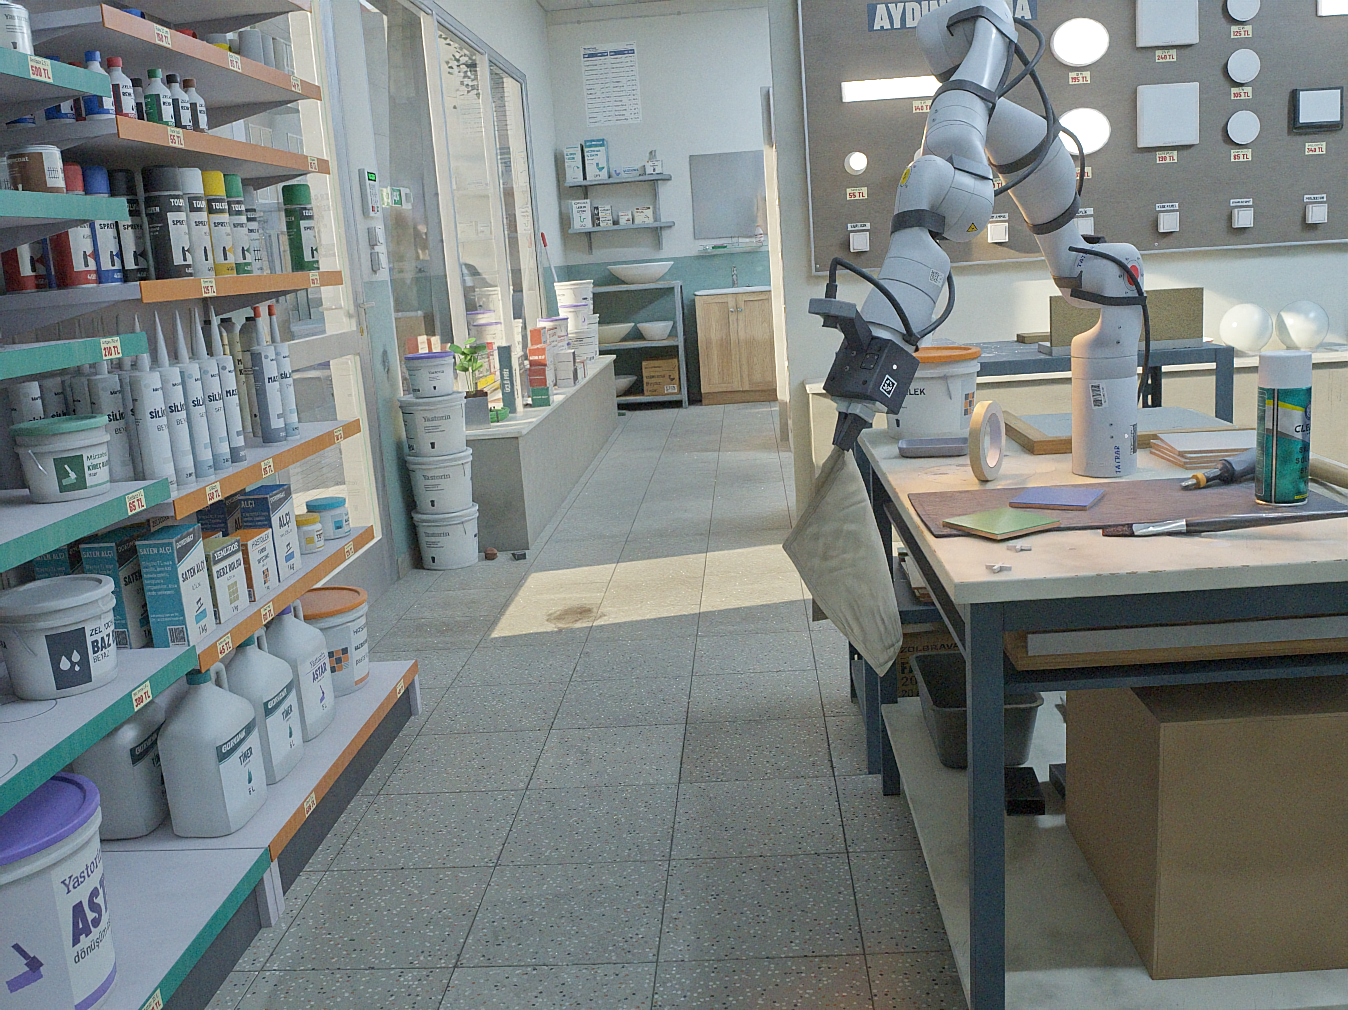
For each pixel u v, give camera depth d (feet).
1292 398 4.621
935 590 5.575
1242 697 4.641
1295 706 4.511
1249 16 13.869
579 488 19.626
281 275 8.120
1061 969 4.827
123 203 6.040
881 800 7.884
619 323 29.739
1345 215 14.362
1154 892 4.629
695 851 7.392
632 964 6.237
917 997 5.772
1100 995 4.636
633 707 9.863
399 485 14.775
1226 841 4.555
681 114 28.906
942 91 4.469
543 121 27.446
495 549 15.267
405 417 14.558
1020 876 5.569
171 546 6.616
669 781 8.423
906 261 4.131
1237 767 4.489
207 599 7.014
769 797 8.054
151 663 6.316
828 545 4.212
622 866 7.272
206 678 7.061
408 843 7.757
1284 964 4.654
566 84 28.898
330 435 8.911
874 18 14.189
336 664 9.179
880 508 7.533
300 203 8.870
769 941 6.355
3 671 6.346
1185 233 14.518
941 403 6.894
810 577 4.264
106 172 6.569
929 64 4.846
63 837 5.049
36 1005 5.037
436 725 9.773
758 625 11.785
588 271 29.824
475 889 7.118
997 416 5.733
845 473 4.170
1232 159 14.299
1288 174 14.300
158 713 7.315
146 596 6.675
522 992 6.052
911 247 4.139
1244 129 14.144
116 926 6.047
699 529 16.079
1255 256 14.678
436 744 9.375
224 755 6.943
